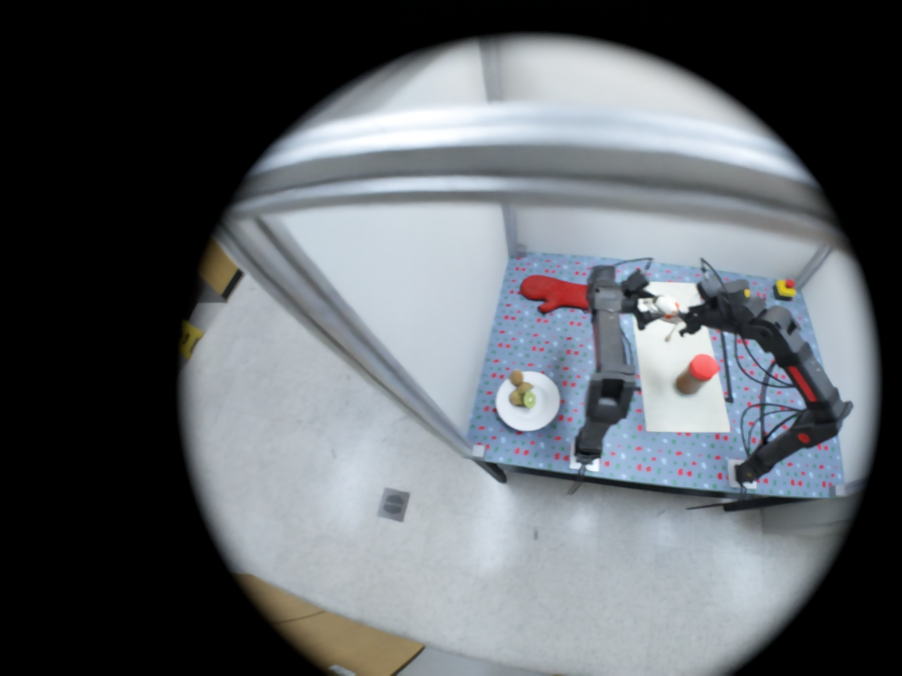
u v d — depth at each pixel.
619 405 0.600
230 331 2.326
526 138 0.132
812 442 0.572
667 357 1.105
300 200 0.175
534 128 0.134
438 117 0.147
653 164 0.133
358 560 1.576
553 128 0.133
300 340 2.222
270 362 2.156
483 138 0.134
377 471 1.781
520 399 1.035
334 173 0.165
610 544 1.560
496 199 0.164
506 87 0.780
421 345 0.634
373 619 1.448
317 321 0.317
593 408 0.614
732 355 1.096
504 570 1.535
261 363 2.159
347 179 0.169
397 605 1.478
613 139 0.127
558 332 1.174
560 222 1.196
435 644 1.395
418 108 0.474
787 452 0.669
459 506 1.679
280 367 2.131
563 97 0.788
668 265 1.290
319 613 1.323
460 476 1.748
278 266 0.245
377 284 0.460
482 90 0.743
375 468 1.789
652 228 1.150
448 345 0.781
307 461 1.824
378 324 0.477
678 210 0.152
